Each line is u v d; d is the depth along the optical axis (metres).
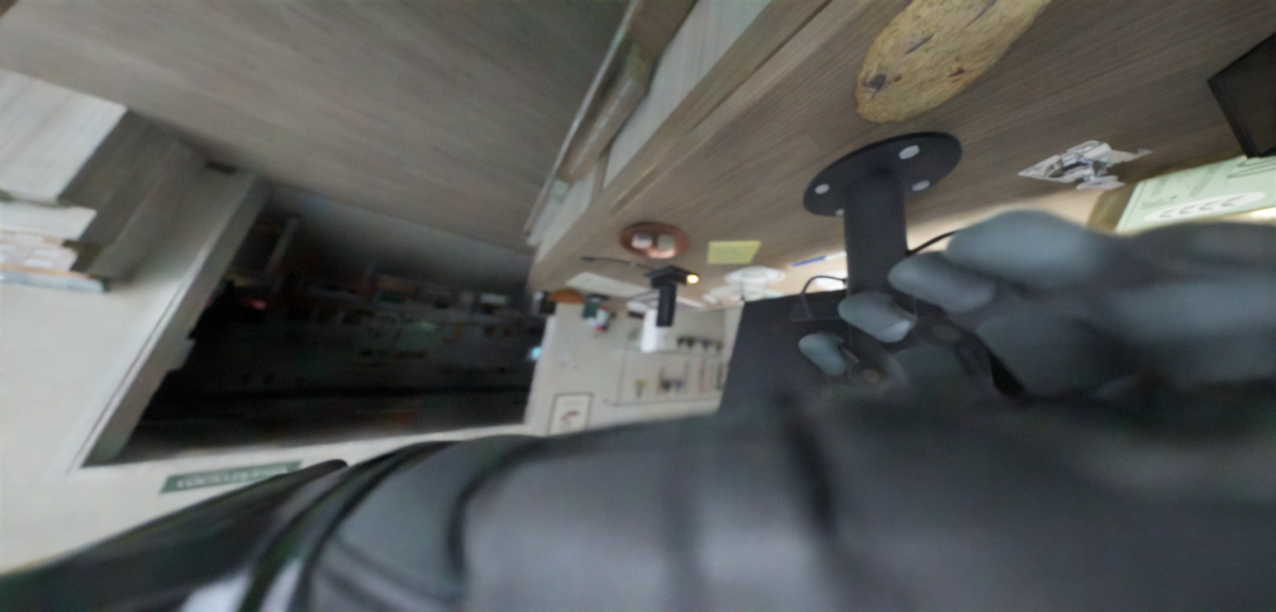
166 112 1.081
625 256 0.481
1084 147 0.185
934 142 0.185
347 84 0.887
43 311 1.110
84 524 1.114
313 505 0.060
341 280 4.799
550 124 0.979
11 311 1.073
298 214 1.980
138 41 0.803
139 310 1.238
